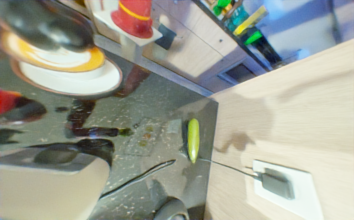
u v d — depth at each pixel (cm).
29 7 10.1
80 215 9.8
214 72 133.4
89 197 11.0
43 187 9.0
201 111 36.4
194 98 36.5
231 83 152.7
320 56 22.5
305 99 20.9
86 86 20.4
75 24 12.3
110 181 18.6
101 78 22.2
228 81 144.4
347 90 17.1
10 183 8.3
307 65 23.7
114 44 118.2
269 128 23.7
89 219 16.0
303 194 15.1
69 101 19.0
